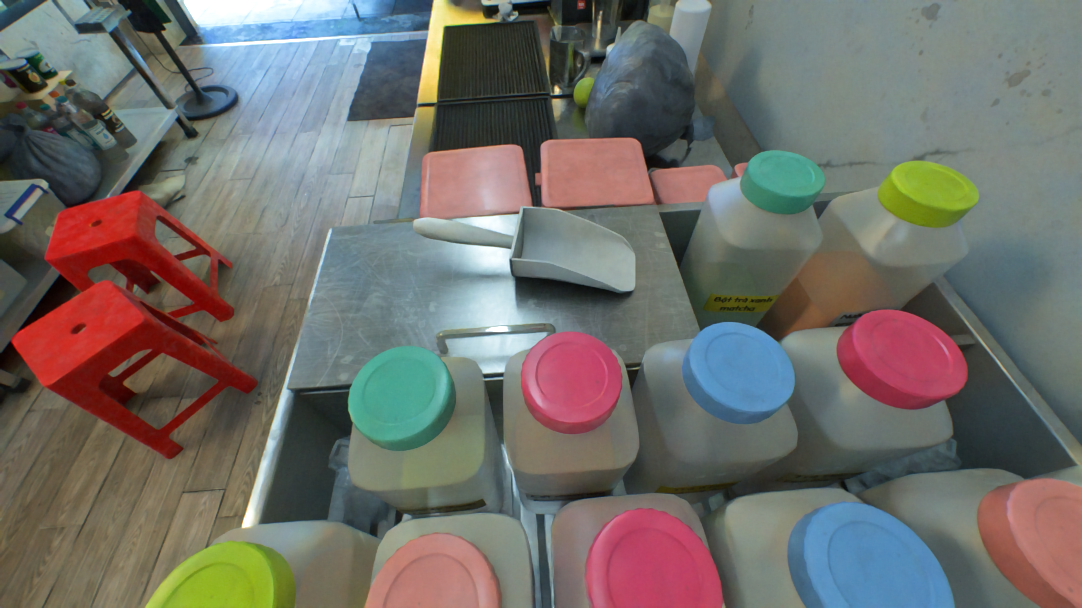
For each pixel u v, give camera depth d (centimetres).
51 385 105.5
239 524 126.5
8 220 154.6
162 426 144.8
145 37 301.1
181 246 194.5
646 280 47.4
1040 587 21.7
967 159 53.9
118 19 187.4
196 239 168.3
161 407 148.9
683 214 55.2
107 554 122.9
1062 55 43.9
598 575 21.8
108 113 199.6
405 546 22.8
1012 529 22.6
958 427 45.4
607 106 80.9
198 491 132.7
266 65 294.0
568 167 63.9
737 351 29.1
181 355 127.3
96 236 135.6
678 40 87.7
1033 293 48.0
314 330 44.8
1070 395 45.3
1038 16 45.6
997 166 50.6
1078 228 43.7
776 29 90.0
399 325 44.8
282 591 22.4
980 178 52.6
